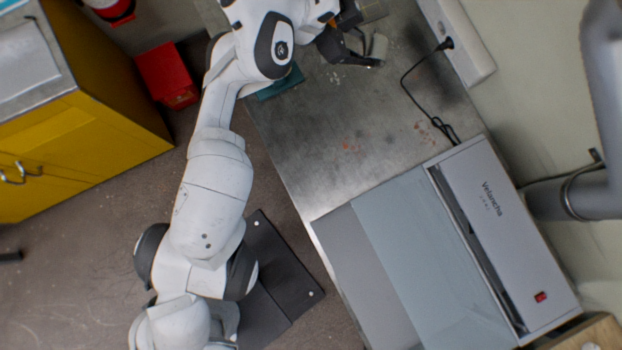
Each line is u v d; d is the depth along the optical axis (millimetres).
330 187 1189
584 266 1090
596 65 614
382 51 901
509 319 935
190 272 686
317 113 1214
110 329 1889
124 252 1933
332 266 1154
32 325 1884
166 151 1995
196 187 627
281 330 1271
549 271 876
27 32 1107
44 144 1318
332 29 806
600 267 1027
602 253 994
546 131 975
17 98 1097
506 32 943
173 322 690
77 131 1341
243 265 700
